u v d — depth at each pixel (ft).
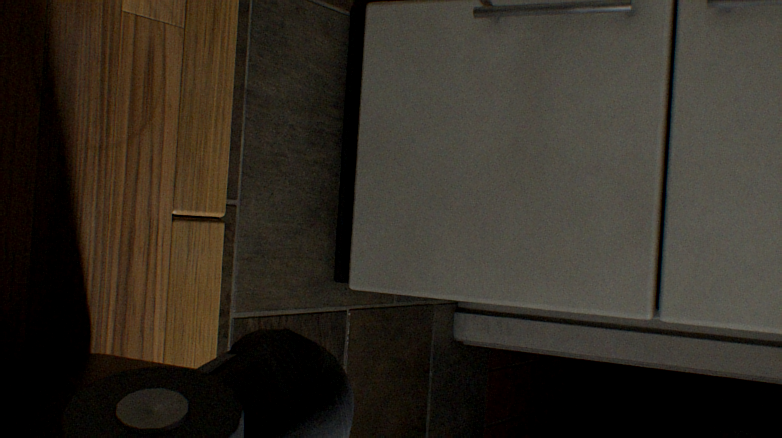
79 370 1.398
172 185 1.717
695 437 16.916
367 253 7.389
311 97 7.321
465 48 7.067
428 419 9.074
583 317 8.864
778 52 6.082
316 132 7.395
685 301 6.296
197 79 1.756
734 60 6.202
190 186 1.755
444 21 7.151
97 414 0.381
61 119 1.511
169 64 1.696
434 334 9.077
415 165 7.224
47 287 1.506
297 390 0.417
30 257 1.477
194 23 1.742
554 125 6.739
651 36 6.450
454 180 7.075
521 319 9.065
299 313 7.351
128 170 1.630
